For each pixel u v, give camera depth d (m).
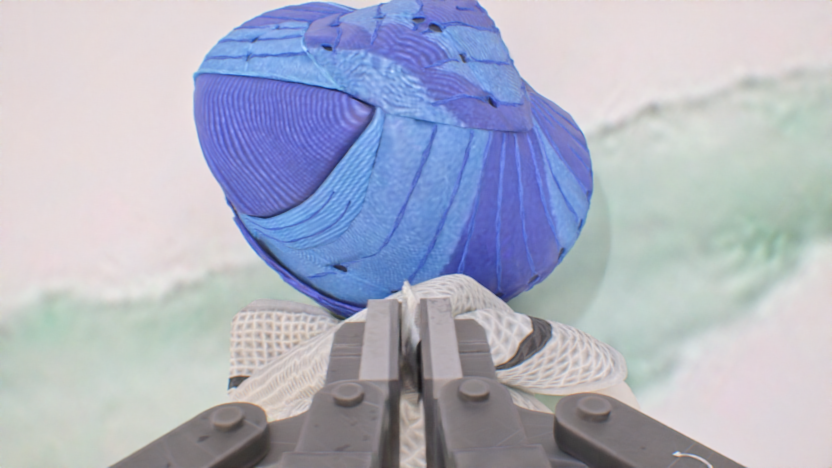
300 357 0.287
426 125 0.297
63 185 0.460
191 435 0.107
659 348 0.414
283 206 0.338
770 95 0.442
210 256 0.443
